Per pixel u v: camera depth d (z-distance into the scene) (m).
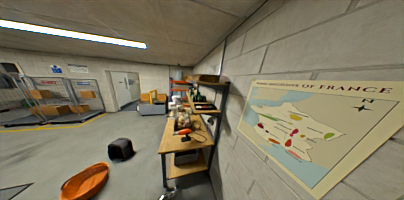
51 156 1.325
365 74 0.209
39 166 1.177
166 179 1.010
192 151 1.320
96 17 0.696
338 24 0.248
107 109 2.954
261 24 0.488
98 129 2.040
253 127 0.517
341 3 0.244
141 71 2.819
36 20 0.790
